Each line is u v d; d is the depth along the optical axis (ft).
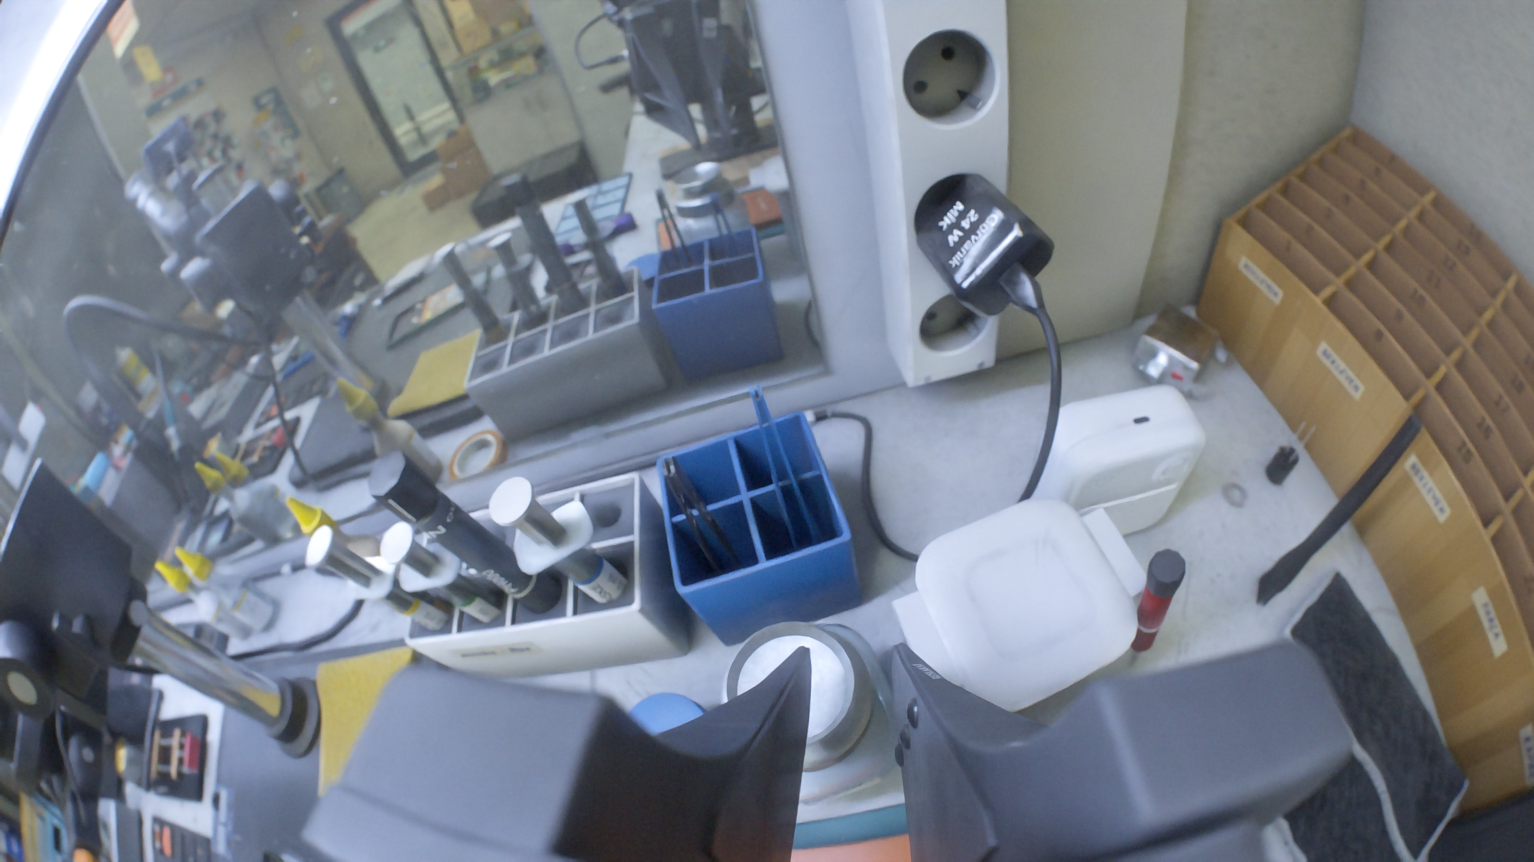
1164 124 0.724
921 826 0.280
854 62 0.635
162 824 0.671
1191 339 0.951
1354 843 0.370
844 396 1.144
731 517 0.809
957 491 0.976
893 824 0.657
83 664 0.329
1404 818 0.327
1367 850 0.346
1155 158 0.781
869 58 0.575
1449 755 0.325
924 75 0.595
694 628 0.917
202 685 0.599
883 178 0.718
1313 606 0.631
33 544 0.240
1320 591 0.640
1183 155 0.813
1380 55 0.464
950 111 0.633
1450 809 0.253
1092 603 0.532
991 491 0.960
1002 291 0.607
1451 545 0.424
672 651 0.859
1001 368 1.130
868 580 0.909
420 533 1.184
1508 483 0.320
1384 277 0.609
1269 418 0.896
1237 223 0.889
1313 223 0.730
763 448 0.892
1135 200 0.853
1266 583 0.689
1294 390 0.829
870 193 0.802
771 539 0.881
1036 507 0.616
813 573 0.751
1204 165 0.830
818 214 0.818
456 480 1.117
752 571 0.708
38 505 0.268
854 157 0.751
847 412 1.115
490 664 0.840
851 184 0.786
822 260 0.886
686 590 0.708
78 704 0.315
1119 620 0.510
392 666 0.875
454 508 0.580
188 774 0.782
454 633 0.756
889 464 1.042
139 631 0.461
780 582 0.747
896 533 0.952
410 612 0.722
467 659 0.813
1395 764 0.398
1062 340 1.122
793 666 0.374
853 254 0.886
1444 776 0.309
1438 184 0.475
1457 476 0.435
